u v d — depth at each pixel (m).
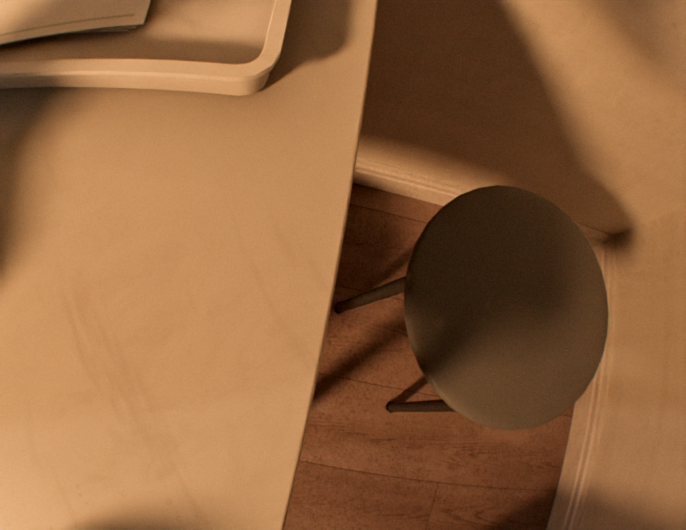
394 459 0.848
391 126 0.734
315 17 0.207
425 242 0.477
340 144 0.189
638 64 0.381
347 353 0.897
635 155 0.552
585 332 0.452
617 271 0.821
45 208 0.183
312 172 0.186
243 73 0.169
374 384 0.883
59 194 0.185
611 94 0.456
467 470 0.838
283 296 0.175
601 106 0.488
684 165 0.508
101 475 0.158
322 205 0.183
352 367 0.891
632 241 0.777
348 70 0.199
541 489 0.821
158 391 0.166
